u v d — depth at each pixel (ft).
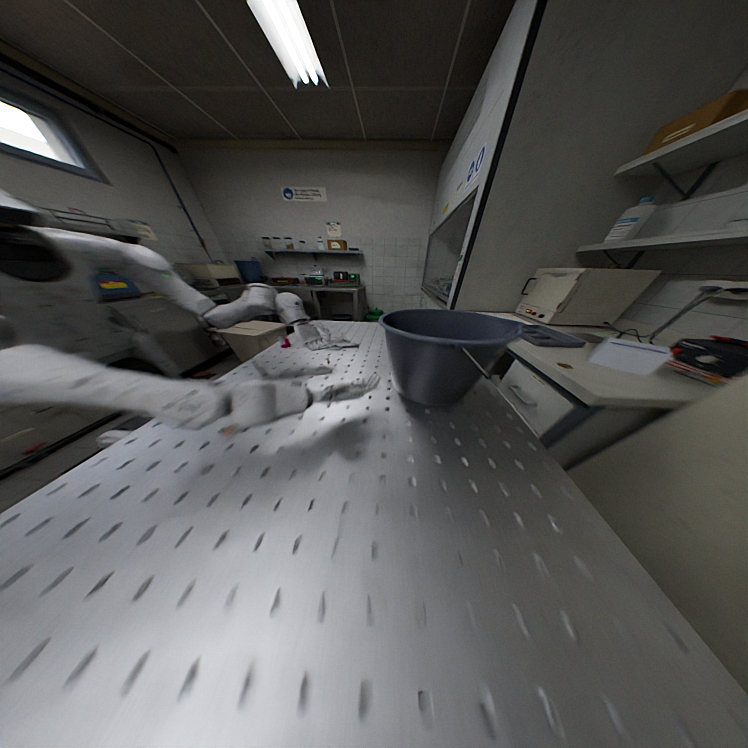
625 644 0.630
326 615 0.668
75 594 0.696
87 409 3.817
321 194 7.029
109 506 0.947
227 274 6.886
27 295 1.312
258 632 0.634
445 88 4.239
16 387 0.885
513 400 2.461
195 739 0.490
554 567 0.790
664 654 0.615
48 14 3.140
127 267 1.825
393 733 0.502
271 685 0.555
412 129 5.530
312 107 4.853
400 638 0.630
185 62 3.839
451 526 0.907
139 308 4.351
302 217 7.519
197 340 5.708
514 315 3.764
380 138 5.957
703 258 2.306
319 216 7.471
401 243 7.934
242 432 1.381
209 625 0.644
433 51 3.527
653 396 1.399
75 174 4.643
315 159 6.445
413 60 3.688
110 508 0.940
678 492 1.304
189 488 1.032
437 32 3.241
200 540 0.840
